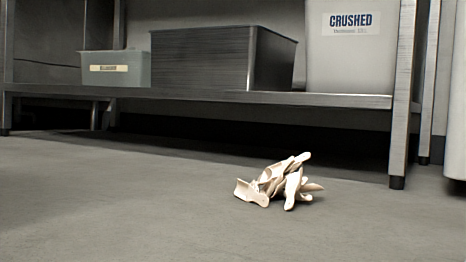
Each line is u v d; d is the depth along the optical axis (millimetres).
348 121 1569
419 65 1448
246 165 1144
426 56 1367
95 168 954
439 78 1419
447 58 1407
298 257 449
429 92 1364
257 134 1745
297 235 528
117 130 2056
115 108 2032
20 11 1691
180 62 1311
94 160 1079
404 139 883
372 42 1073
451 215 685
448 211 713
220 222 567
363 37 1081
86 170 921
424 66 1441
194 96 1135
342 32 1102
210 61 1253
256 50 1192
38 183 755
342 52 1107
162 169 994
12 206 590
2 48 1547
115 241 467
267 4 1721
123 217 565
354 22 1088
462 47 804
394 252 483
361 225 592
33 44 1750
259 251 461
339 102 945
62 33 1867
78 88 1351
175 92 1165
